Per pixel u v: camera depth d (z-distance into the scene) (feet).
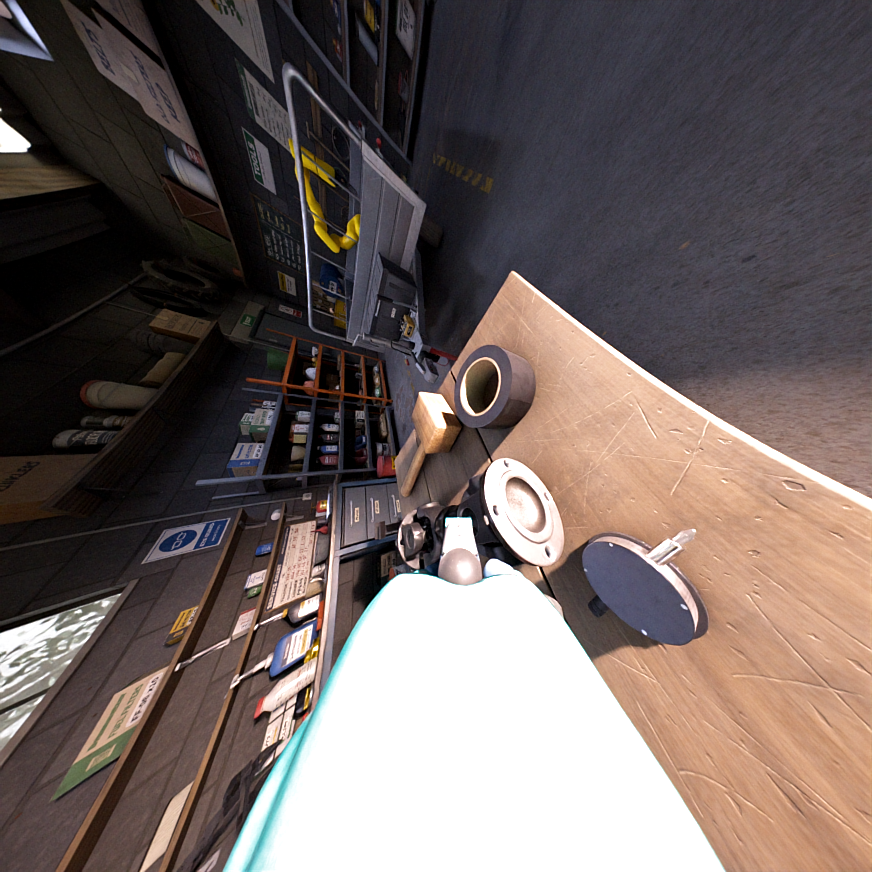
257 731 4.967
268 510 6.872
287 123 9.836
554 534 0.597
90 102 9.325
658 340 2.384
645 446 0.520
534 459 0.773
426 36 9.413
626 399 0.557
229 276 11.882
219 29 8.771
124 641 4.941
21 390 6.571
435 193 8.069
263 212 11.223
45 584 5.053
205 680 4.999
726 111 2.352
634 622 0.476
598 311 2.899
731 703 0.444
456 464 1.211
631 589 0.478
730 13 2.503
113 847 4.279
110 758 4.172
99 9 8.547
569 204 3.444
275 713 4.548
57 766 4.376
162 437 6.907
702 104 2.486
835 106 1.974
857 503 0.365
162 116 8.954
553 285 3.509
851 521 0.367
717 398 2.048
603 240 2.963
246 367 9.619
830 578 0.377
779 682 0.410
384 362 13.578
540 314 0.800
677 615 0.430
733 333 2.034
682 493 0.472
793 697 0.404
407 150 10.945
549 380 0.745
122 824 4.341
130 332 8.477
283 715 4.579
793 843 0.426
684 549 0.433
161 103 8.812
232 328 10.600
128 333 8.428
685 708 0.483
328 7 8.853
